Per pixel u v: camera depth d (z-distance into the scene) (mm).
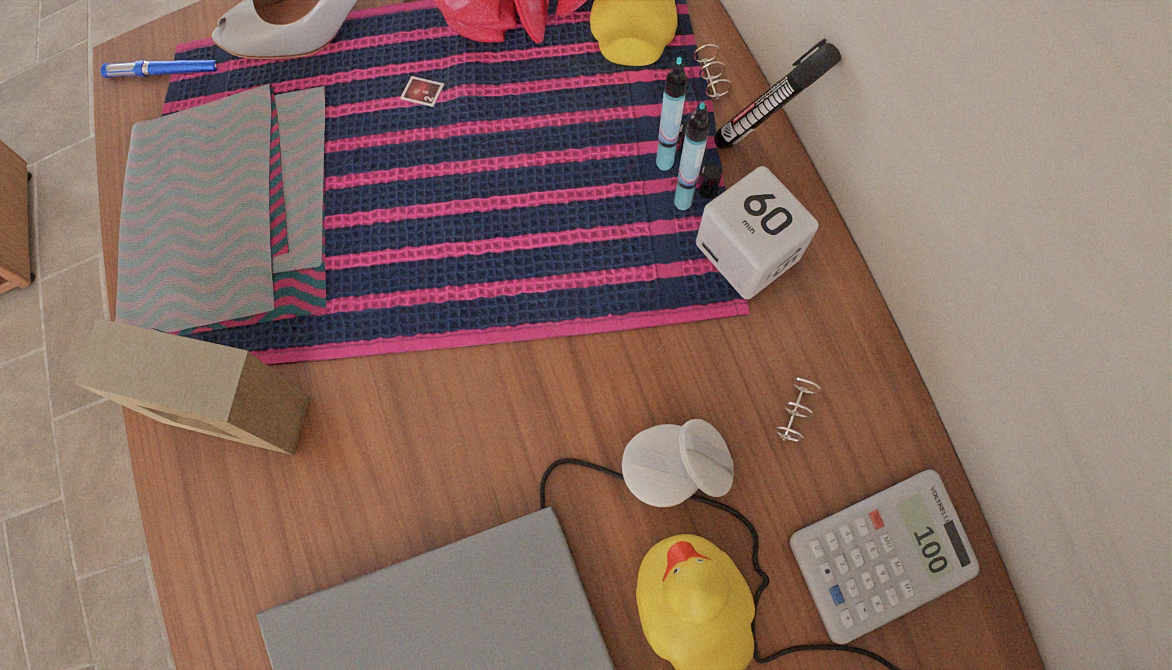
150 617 1254
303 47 653
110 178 638
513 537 510
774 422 554
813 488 537
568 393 564
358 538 533
